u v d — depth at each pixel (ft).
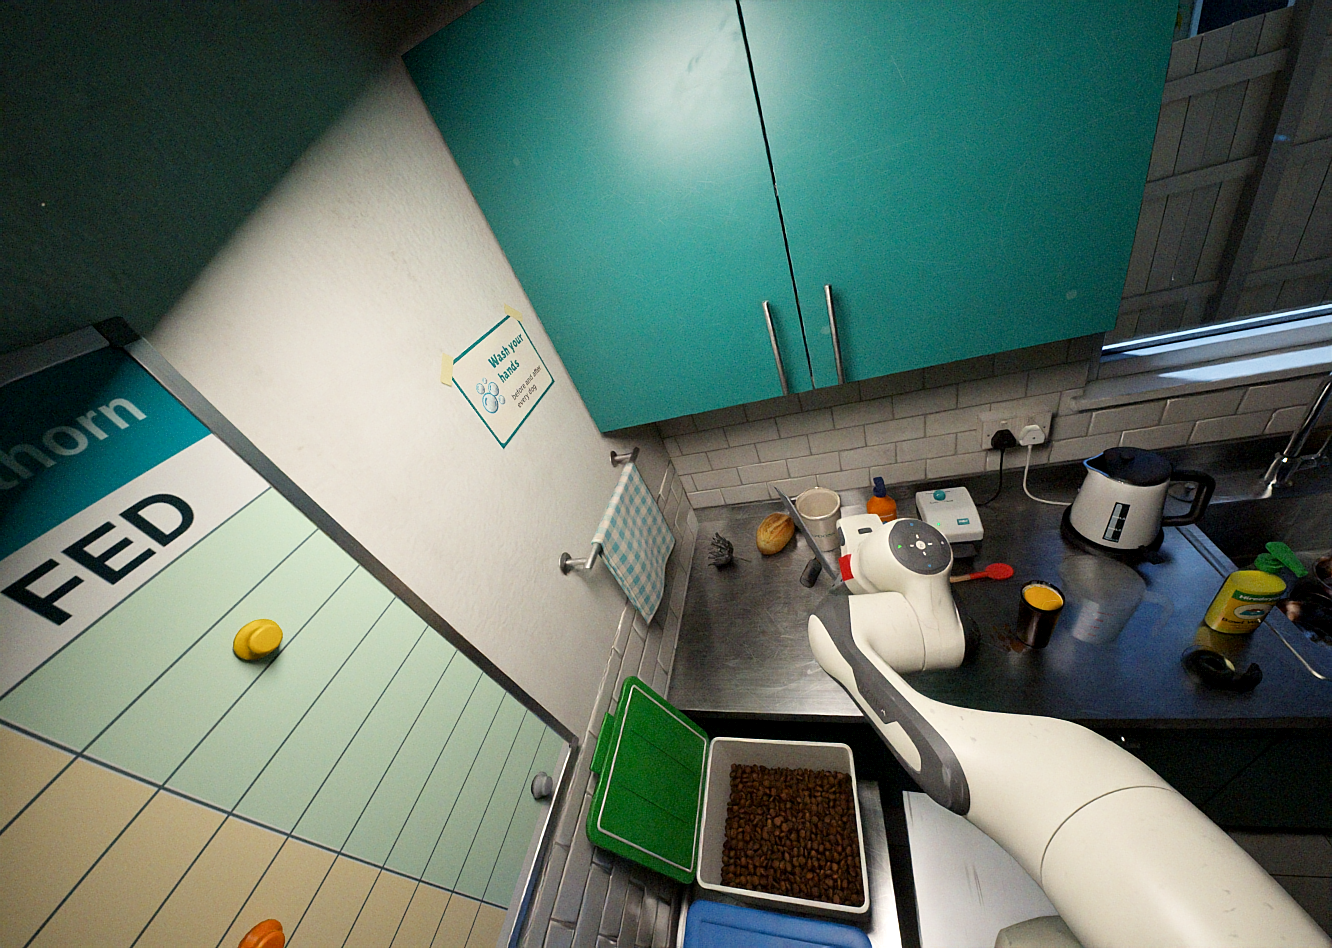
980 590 3.228
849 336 2.291
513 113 1.911
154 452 0.979
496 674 1.817
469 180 2.116
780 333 2.344
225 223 1.216
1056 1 1.429
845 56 1.618
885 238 1.980
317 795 1.162
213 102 1.222
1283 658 2.318
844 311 2.215
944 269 2.017
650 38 1.678
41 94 0.898
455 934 1.445
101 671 0.847
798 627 3.482
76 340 0.881
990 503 3.804
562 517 2.538
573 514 2.648
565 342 2.596
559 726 2.123
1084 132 1.629
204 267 1.156
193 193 1.153
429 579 1.664
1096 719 2.415
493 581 1.965
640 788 2.447
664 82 1.759
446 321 1.956
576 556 2.603
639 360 2.590
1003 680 2.723
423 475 1.717
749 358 2.465
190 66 1.176
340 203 1.561
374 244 1.670
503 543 2.064
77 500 0.856
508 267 2.443
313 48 1.537
